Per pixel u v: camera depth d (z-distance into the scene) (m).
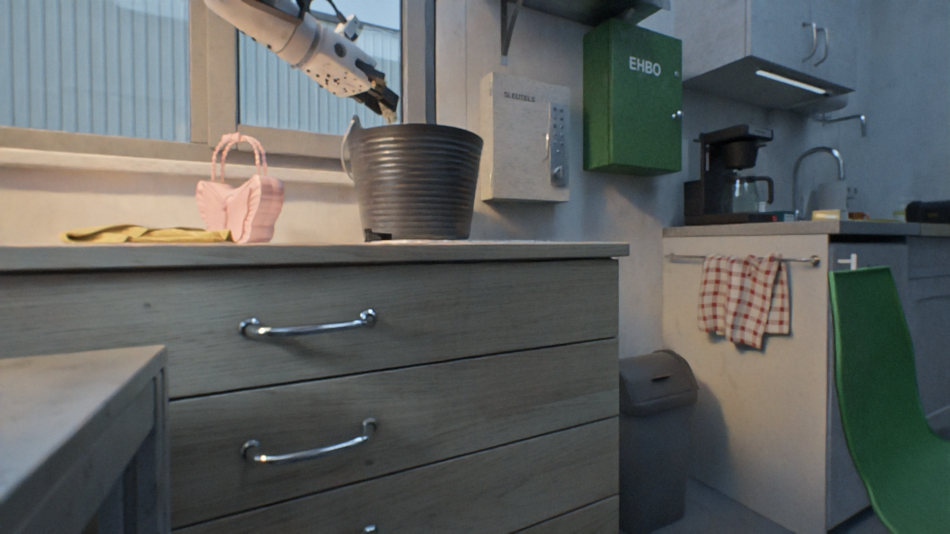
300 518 0.485
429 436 0.557
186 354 0.434
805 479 1.314
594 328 0.685
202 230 0.779
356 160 0.941
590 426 0.684
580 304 0.671
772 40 1.579
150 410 0.337
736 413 1.505
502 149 1.323
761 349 1.427
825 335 1.263
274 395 0.471
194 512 0.438
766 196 2.125
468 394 0.582
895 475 0.730
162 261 0.414
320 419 0.494
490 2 1.392
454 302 0.571
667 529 1.360
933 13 2.365
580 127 1.572
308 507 0.489
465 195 0.973
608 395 0.701
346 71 0.676
